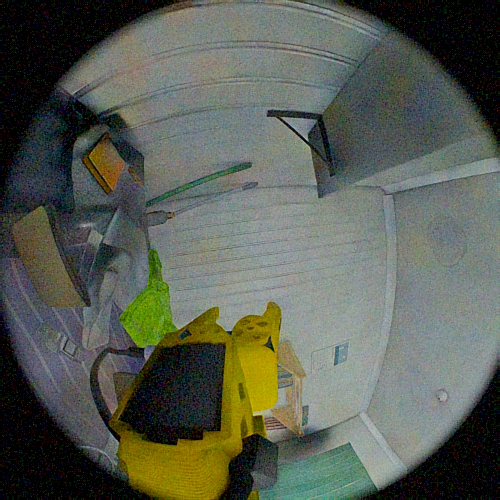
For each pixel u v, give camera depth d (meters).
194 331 0.079
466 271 0.583
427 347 0.851
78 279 0.115
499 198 0.300
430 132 0.116
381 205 1.218
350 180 0.315
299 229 1.147
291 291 1.189
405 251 1.119
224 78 0.212
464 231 0.580
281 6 0.072
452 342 0.632
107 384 0.170
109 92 0.150
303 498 0.489
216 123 0.354
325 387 1.366
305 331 1.244
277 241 1.137
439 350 0.731
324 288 1.221
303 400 1.354
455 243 0.658
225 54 0.157
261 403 0.068
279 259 1.152
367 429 1.271
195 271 1.090
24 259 0.080
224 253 1.102
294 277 1.180
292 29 0.112
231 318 1.156
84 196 0.196
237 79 0.219
